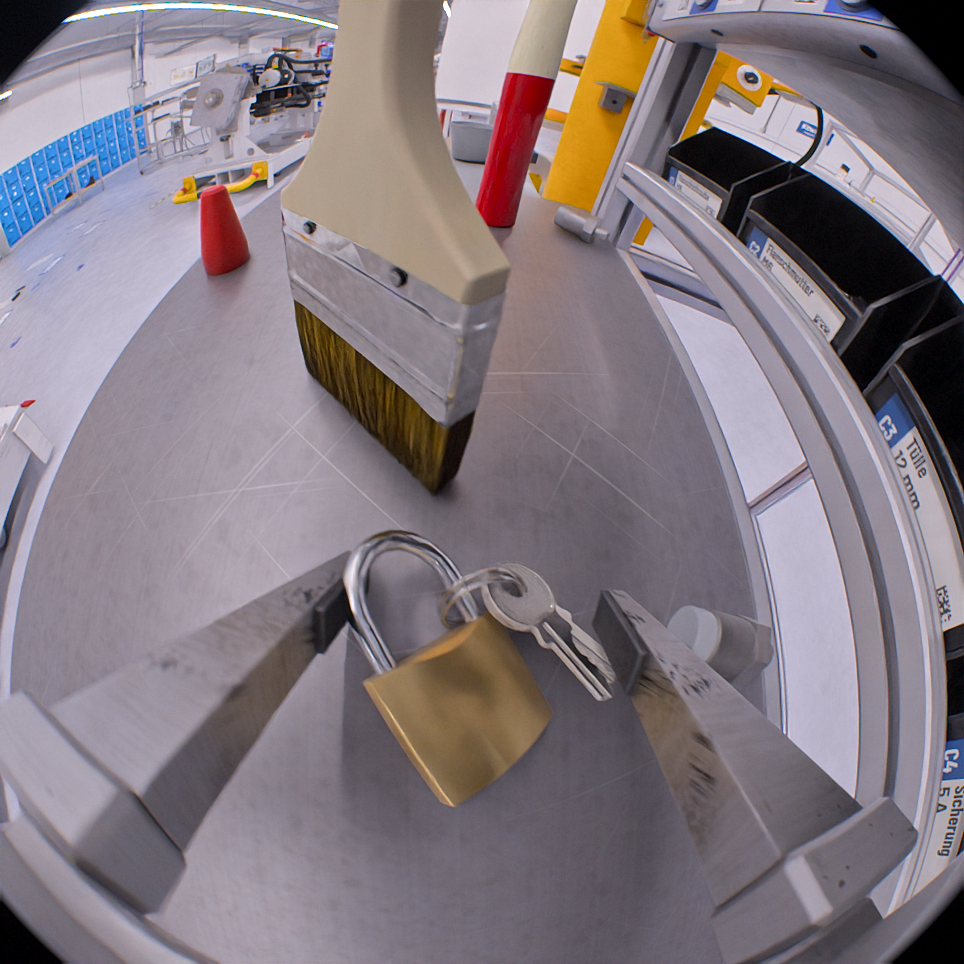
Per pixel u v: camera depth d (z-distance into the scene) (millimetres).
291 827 64
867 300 154
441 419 85
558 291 195
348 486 116
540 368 157
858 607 73
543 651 103
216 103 1076
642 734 93
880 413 85
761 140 3163
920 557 58
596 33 288
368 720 85
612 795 83
